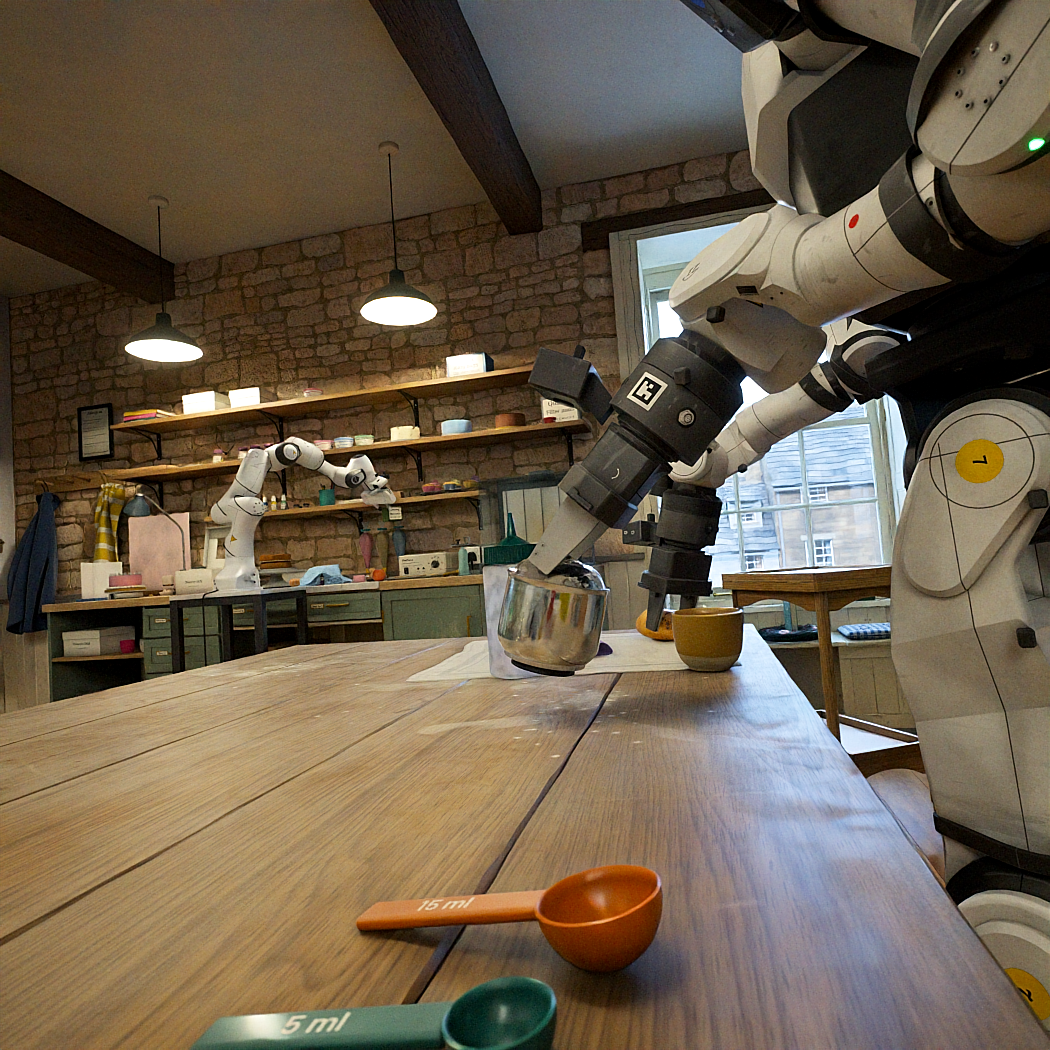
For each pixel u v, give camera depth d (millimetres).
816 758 427
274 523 4053
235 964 242
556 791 400
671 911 257
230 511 2822
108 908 293
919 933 231
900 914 244
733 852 303
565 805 376
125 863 340
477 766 462
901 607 528
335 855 331
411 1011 190
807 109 532
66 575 4402
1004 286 492
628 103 3081
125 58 2613
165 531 4047
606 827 342
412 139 3227
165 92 2807
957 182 339
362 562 3913
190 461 4215
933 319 529
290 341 4080
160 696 864
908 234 371
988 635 482
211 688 901
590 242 3664
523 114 3105
